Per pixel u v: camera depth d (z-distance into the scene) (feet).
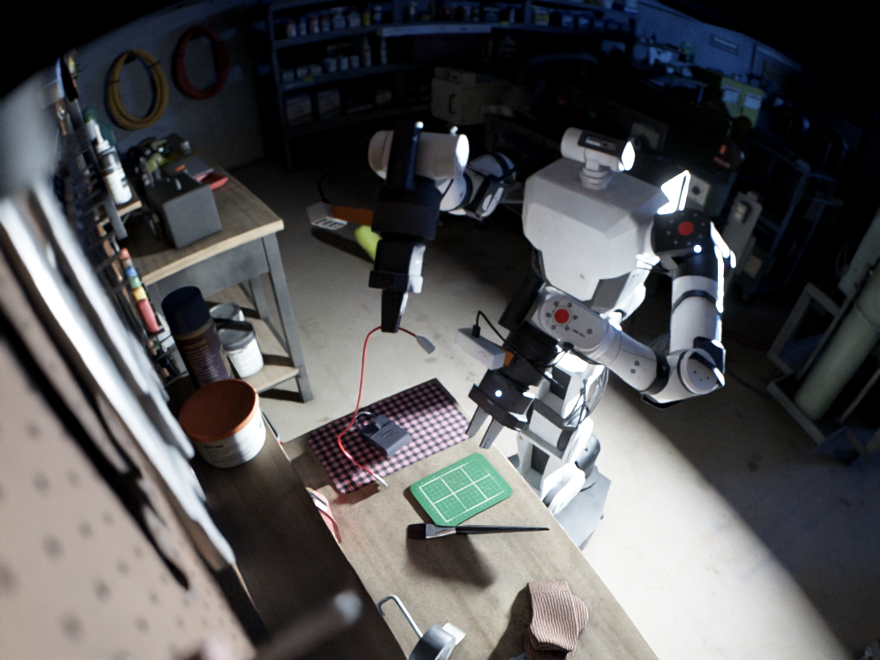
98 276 1.112
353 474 3.531
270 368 6.956
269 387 7.030
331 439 3.637
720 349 2.504
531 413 4.821
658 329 8.438
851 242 6.668
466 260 9.026
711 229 2.220
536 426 4.876
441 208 2.306
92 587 0.433
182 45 5.970
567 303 2.245
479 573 3.291
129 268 3.539
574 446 4.844
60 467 0.470
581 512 6.349
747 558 6.832
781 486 7.293
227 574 1.672
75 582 0.397
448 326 8.268
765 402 7.922
